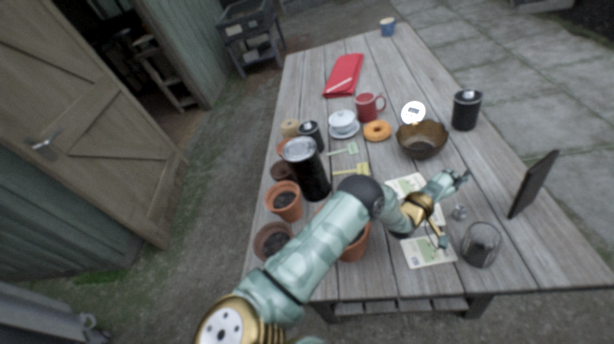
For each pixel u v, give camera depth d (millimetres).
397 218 442
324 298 605
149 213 1811
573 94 1800
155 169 2064
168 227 1983
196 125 3153
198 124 3157
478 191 682
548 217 589
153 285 1690
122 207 1602
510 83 2064
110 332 1542
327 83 1280
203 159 2576
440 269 578
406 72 1196
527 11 2728
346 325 1217
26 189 1370
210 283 1580
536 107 1814
